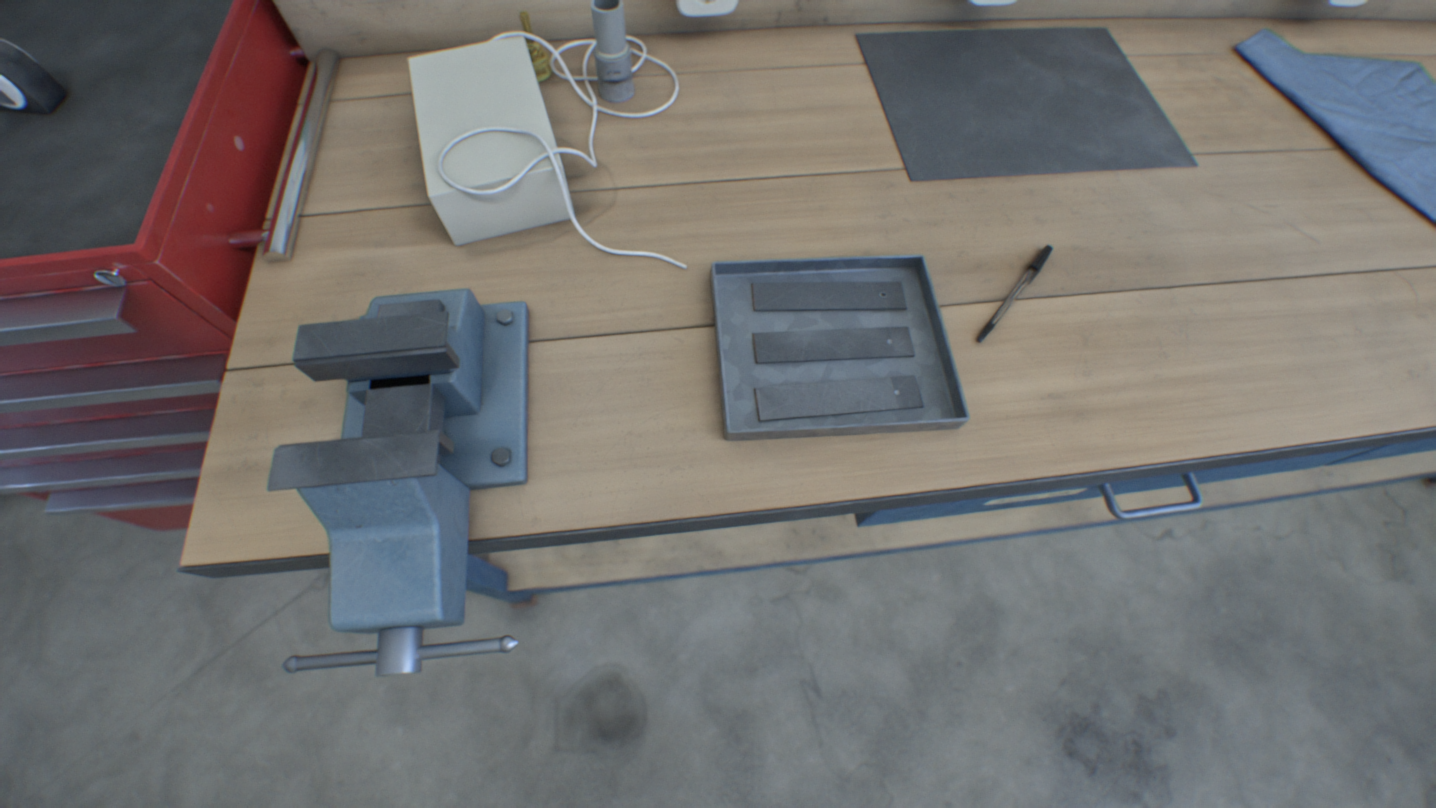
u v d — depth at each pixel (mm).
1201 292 557
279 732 1129
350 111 644
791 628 1236
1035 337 531
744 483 468
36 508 1307
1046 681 1195
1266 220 599
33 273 453
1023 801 1102
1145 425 495
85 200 483
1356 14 760
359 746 1124
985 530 1132
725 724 1156
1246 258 576
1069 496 642
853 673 1199
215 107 544
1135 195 609
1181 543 1322
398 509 357
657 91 663
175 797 1073
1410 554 1313
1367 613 1255
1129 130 649
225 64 562
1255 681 1195
